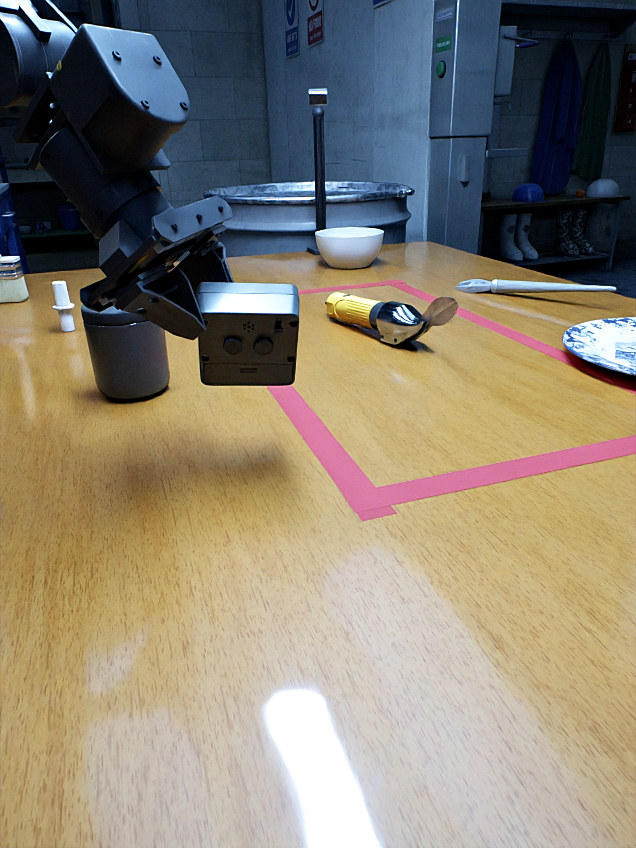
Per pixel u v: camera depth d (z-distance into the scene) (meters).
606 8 3.982
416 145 2.216
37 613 0.369
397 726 0.292
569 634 0.343
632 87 4.547
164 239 0.403
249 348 0.477
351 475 0.511
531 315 0.948
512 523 0.443
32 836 0.250
